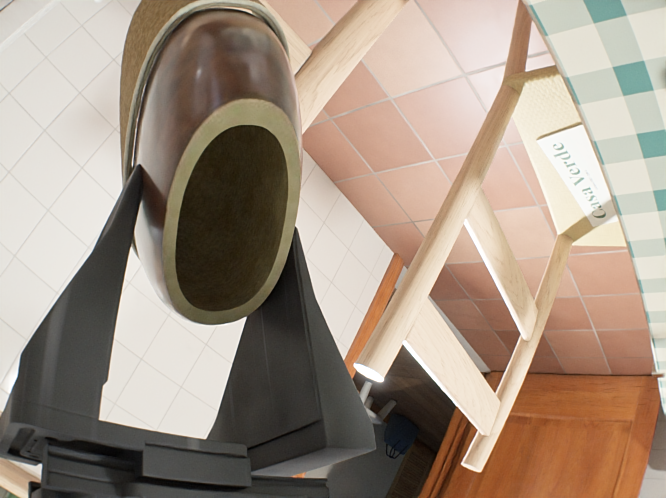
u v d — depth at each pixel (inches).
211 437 7.08
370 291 75.95
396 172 64.64
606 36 10.42
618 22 9.92
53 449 3.56
